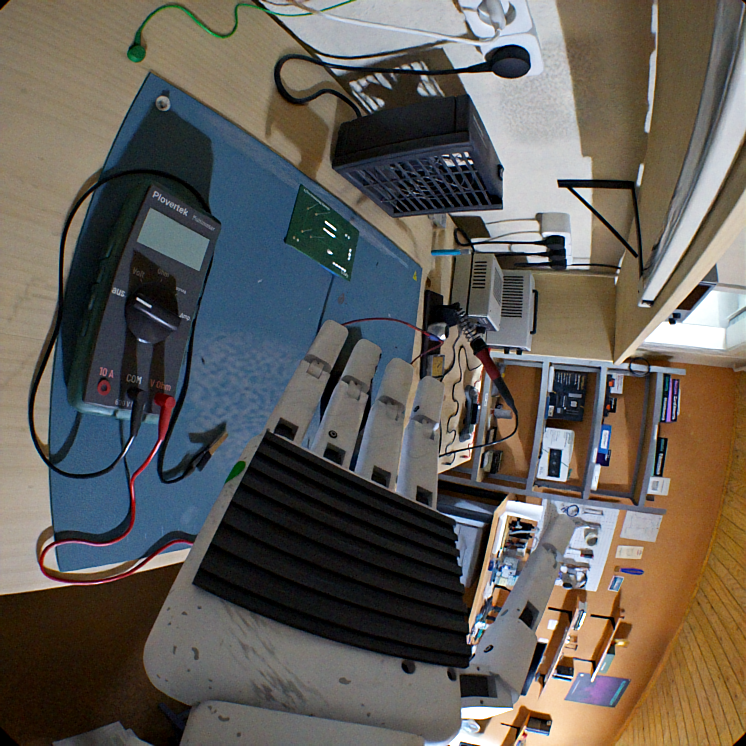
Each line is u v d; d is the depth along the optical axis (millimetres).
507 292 971
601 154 470
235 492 86
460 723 61
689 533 1855
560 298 1004
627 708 1714
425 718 58
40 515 174
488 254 782
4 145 124
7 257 148
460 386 939
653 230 402
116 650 770
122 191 212
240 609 64
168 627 54
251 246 332
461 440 947
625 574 2055
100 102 175
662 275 327
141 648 855
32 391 172
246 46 272
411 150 359
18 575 149
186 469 287
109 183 201
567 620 2203
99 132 183
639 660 1808
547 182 601
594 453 1988
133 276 204
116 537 227
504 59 281
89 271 202
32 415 172
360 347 187
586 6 217
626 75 293
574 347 972
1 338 152
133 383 212
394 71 356
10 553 148
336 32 330
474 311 777
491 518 1994
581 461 2373
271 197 344
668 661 1631
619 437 2252
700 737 722
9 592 139
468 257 804
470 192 476
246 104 294
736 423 1760
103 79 169
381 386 185
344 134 408
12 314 157
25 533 161
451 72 326
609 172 510
